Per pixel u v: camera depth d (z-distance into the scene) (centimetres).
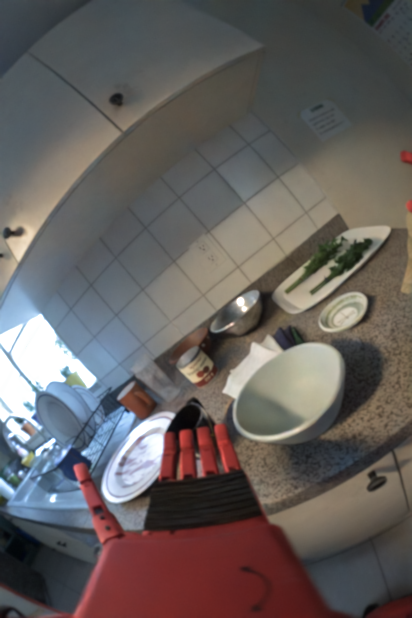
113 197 55.0
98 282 75.5
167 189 66.2
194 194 66.3
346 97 50.9
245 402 27.9
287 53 47.0
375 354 23.6
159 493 12.0
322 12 30.0
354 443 16.6
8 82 26.1
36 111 31.0
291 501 16.9
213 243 70.2
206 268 72.2
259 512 9.0
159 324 78.3
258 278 71.3
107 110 32.0
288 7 34.3
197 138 56.1
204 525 8.5
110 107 31.8
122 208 65.8
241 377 40.6
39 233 40.5
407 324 22.1
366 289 35.4
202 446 20.3
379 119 51.6
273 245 69.2
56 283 71.7
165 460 18.0
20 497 67.3
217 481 13.1
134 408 57.6
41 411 59.1
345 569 28.4
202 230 69.3
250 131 59.3
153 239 70.8
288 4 33.2
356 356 26.2
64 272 70.4
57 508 36.3
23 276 47.7
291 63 48.7
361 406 19.6
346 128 55.5
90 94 30.6
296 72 50.0
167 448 19.9
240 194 65.6
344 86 49.2
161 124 39.0
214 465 16.6
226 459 17.3
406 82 36.3
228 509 9.7
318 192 63.4
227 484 12.5
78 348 83.5
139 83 30.1
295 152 60.6
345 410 21.0
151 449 41.2
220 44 26.2
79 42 24.4
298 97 53.8
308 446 20.6
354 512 22.9
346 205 63.9
